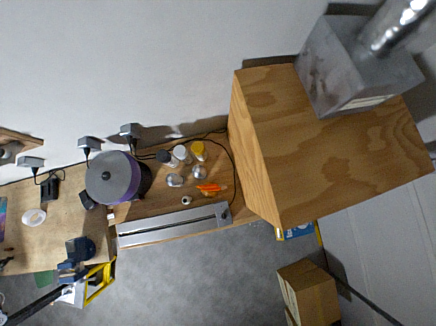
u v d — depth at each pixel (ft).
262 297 4.843
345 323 4.302
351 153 1.232
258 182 1.506
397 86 0.860
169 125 2.435
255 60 1.468
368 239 3.184
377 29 0.730
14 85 0.915
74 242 2.171
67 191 2.659
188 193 2.776
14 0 0.510
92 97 1.351
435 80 1.620
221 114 2.520
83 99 1.333
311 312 3.582
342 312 4.425
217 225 2.455
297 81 1.372
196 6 0.852
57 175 2.720
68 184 2.689
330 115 1.215
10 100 1.014
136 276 4.910
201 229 2.437
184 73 1.432
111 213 3.771
